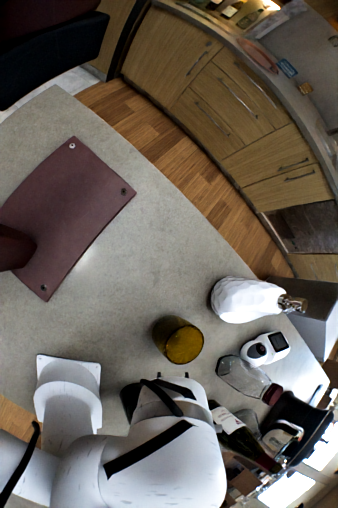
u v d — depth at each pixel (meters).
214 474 0.059
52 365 0.260
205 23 0.447
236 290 0.344
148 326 0.363
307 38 0.401
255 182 1.379
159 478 0.055
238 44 0.539
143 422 0.110
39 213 0.262
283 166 1.084
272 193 1.353
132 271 0.349
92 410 0.236
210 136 1.256
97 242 0.320
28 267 0.255
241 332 0.476
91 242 0.305
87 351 0.309
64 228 0.283
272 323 0.539
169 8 0.370
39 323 0.271
